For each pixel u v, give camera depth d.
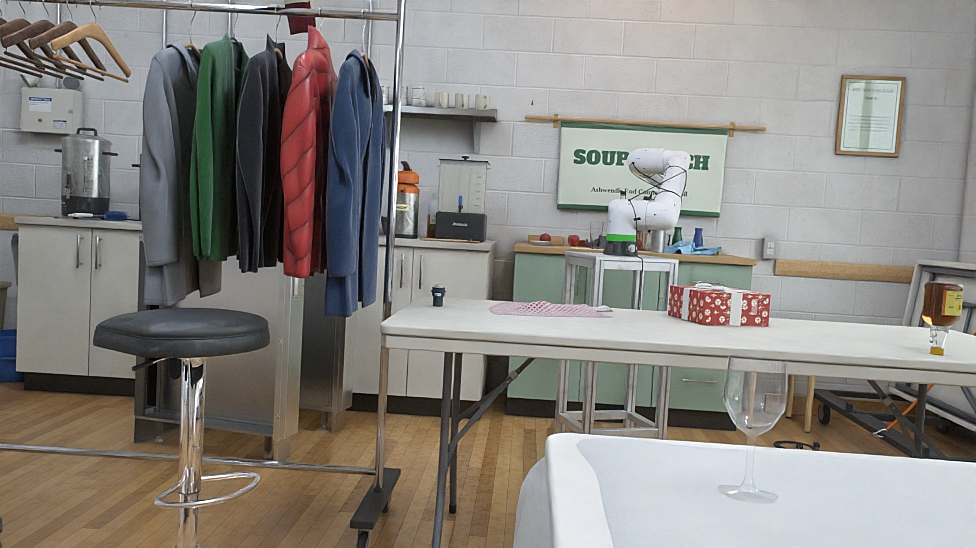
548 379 4.093
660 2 4.507
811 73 4.491
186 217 2.562
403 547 2.465
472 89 4.587
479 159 4.610
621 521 0.775
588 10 4.529
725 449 1.036
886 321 4.556
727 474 0.944
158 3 2.496
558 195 4.565
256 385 3.310
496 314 2.407
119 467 3.056
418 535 2.562
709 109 4.530
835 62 4.481
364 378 4.009
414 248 3.956
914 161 4.494
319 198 2.433
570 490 0.867
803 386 4.601
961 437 4.298
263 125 2.347
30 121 4.613
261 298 3.285
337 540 2.490
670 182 3.610
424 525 2.647
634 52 4.531
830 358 2.011
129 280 4.036
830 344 2.168
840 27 4.469
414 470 3.204
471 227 4.156
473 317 2.304
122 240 4.025
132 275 4.033
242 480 2.982
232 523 2.579
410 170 4.209
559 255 4.051
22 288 4.065
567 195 4.565
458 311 2.428
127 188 4.720
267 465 2.571
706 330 2.313
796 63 4.492
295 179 2.289
